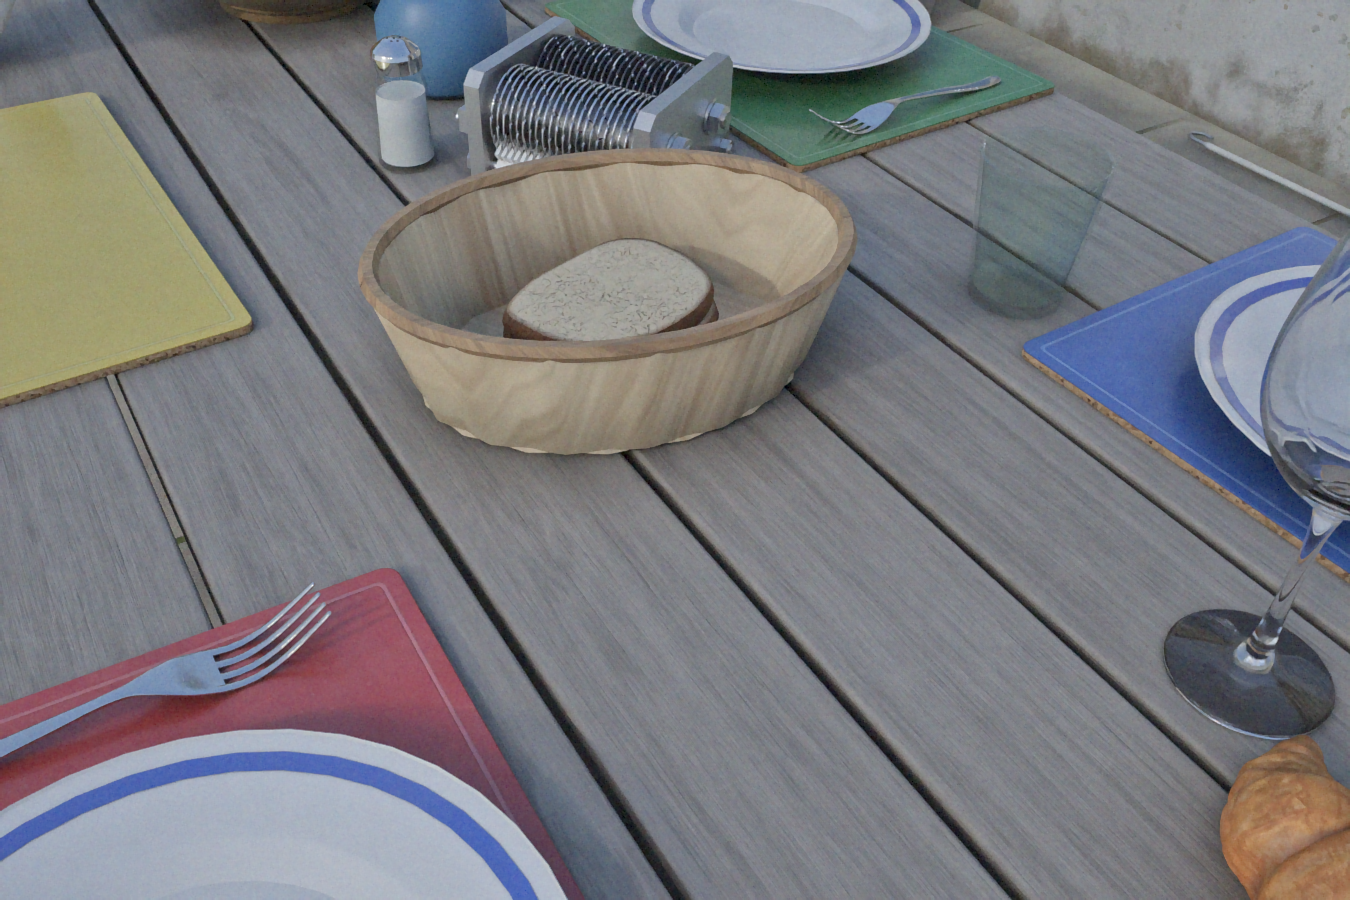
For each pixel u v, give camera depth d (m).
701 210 0.717
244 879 0.423
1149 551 0.579
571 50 0.840
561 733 0.489
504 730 0.489
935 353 0.698
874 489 0.607
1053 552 0.577
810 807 0.466
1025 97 0.961
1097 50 2.878
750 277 0.723
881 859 0.450
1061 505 0.602
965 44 1.036
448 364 0.576
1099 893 0.443
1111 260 0.783
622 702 0.502
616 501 0.595
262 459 0.610
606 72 0.830
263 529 0.572
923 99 0.948
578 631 0.530
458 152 0.869
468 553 0.565
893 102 0.915
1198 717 0.505
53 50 0.982
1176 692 0.515
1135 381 0.673
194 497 0.587
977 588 0.557
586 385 0.575
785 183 0.692
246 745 0.448
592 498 0.596
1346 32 2.360
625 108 0.778
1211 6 2.588
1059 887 0.444
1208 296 0.742
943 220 0.816
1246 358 0.667
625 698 0.503
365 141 0.878
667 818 0.461
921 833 0.459
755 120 0.910
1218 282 0.755
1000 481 0.615
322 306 0.715
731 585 0.554
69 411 0.634
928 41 1.038
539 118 0.794
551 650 0.522
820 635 0.533
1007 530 0.588
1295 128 2.514
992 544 0.580
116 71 0.956
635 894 0.437
